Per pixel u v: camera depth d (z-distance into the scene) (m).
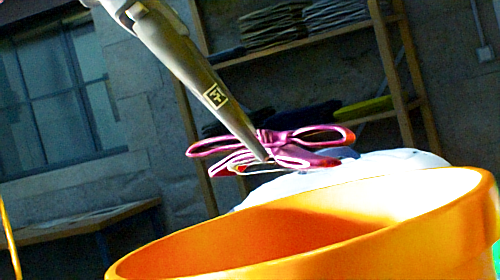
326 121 4.587
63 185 5.869
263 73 5.123
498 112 4.588
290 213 0.727
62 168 6.069
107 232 5.050
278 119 4.706
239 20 4.684
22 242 5.201
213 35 5.221
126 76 5.522
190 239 0.698
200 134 5.367
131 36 5.459
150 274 0.656
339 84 4.936
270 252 0.723
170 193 5.528
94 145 6.004
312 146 0.575
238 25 5.141
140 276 0.642
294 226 0.726
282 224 0.726
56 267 6.014
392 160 1.309
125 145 5.878
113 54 5.536
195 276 0.495
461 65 4.632
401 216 0.693
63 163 6.121
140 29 0.550
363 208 0.711
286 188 1.350
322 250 0.476
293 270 0.475
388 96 4.493
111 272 0.586
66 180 5.851
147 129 5.519
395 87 4.317
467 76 4.628
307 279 0.475
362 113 4.472
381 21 4.295
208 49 5.187
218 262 0.707
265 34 4.805
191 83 0.556
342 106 4.950
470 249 0.508
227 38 5.185
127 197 5.671
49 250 6.016
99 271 5.864
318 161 0.531
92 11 5.551
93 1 0.622
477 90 4.615
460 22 4.595
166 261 0.676
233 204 5.349
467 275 0.522
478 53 4.546
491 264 0.555
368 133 4.911
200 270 0.697
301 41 4.490
